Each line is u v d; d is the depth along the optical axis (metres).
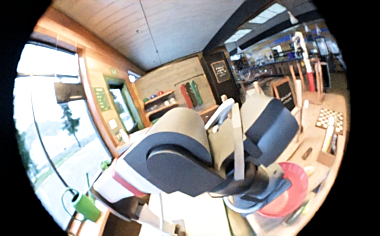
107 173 0.111
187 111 0.112
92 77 1.160
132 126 2.217
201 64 3.000
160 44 3.396
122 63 2.625
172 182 0.067
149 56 4.082
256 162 0.077
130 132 2.123
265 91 3.788
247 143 0.068
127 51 2.804
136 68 4.161
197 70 3.001
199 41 4.352
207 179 0.063
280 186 0.085
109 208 0.117
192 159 0.062
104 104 1.324
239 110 0.103
